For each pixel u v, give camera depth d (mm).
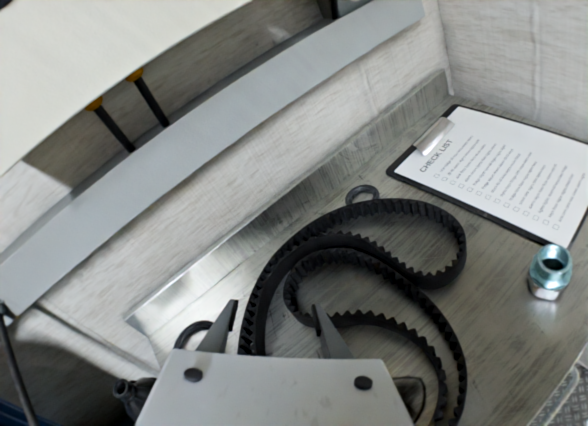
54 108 219
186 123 394
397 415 88
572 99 477
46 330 438
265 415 87
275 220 572
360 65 554
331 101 553
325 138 578
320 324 180
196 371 101
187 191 484
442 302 400
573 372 350
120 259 467
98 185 364
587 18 369
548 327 321
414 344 377
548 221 404
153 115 414
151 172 394
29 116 211
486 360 330
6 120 202
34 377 451
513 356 319
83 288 450
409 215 513
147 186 398
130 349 538
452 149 567
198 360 110
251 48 446
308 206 599
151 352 565
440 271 399
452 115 628
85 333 475
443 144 583
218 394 94
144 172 389
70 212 357
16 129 208
